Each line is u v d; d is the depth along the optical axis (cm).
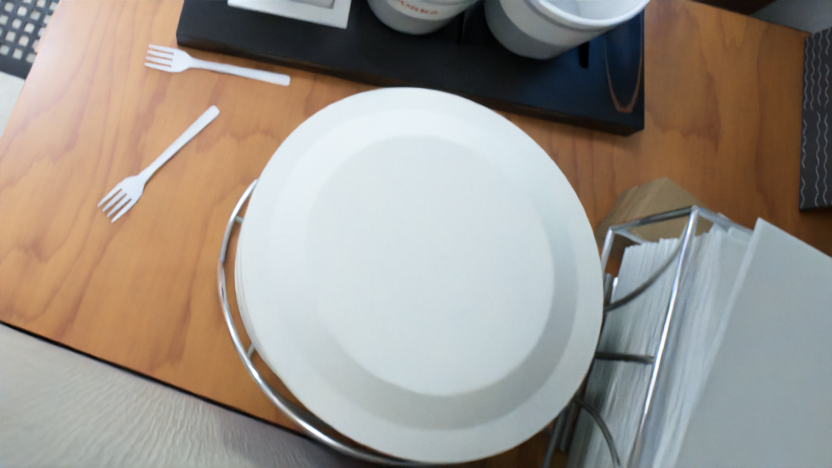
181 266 71.4
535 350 44.2
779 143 74.9
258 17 77.3
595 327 45.9
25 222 73.2
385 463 50.5
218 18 77.3
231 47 76.7
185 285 70.7
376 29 76.6
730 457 37.6
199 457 40.6
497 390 43.6
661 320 45.4
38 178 74.8
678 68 78.1
